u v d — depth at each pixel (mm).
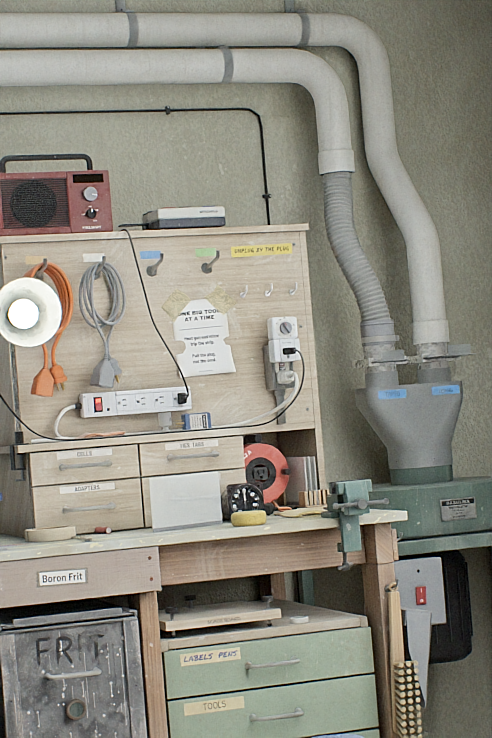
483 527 4129
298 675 3642
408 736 3620
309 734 3643
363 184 4566
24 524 3782
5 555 3383
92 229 3916
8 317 3666
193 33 4330
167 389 3891
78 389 3860
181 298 3946
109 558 3453
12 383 3813
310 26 4428
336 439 4502
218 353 3968
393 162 4442
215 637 3609
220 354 3969
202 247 3971
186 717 3559
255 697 3609
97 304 3884
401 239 4592
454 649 4186
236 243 3998
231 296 3987
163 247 3941
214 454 3787
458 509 4096
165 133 4399
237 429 3843
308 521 3589
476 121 4682
